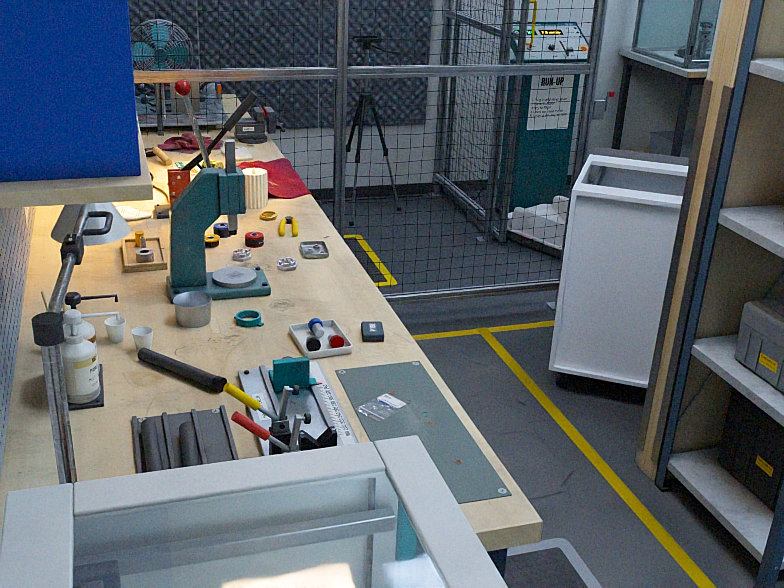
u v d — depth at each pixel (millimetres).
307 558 982
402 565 1008
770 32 2402
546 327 4016
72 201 990
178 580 943
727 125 2482
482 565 782
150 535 910
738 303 2767
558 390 3514
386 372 1755
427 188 5677
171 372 1727
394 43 5218
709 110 2540
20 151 984
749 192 2603
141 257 2160
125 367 1737
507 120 5263
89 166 1012
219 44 4934
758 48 2411
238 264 2220
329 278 2164
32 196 975
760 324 2514
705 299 2722
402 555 1002
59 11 938
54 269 2149
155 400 1633
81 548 892
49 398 1086
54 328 1044
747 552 2688
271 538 909
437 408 1642
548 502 2869
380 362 1795
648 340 3302
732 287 2734
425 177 5646
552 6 5423
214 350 1813
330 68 3416
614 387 3553
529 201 5329
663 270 3182
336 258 2280
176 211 1953
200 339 1854
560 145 5234
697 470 2853
